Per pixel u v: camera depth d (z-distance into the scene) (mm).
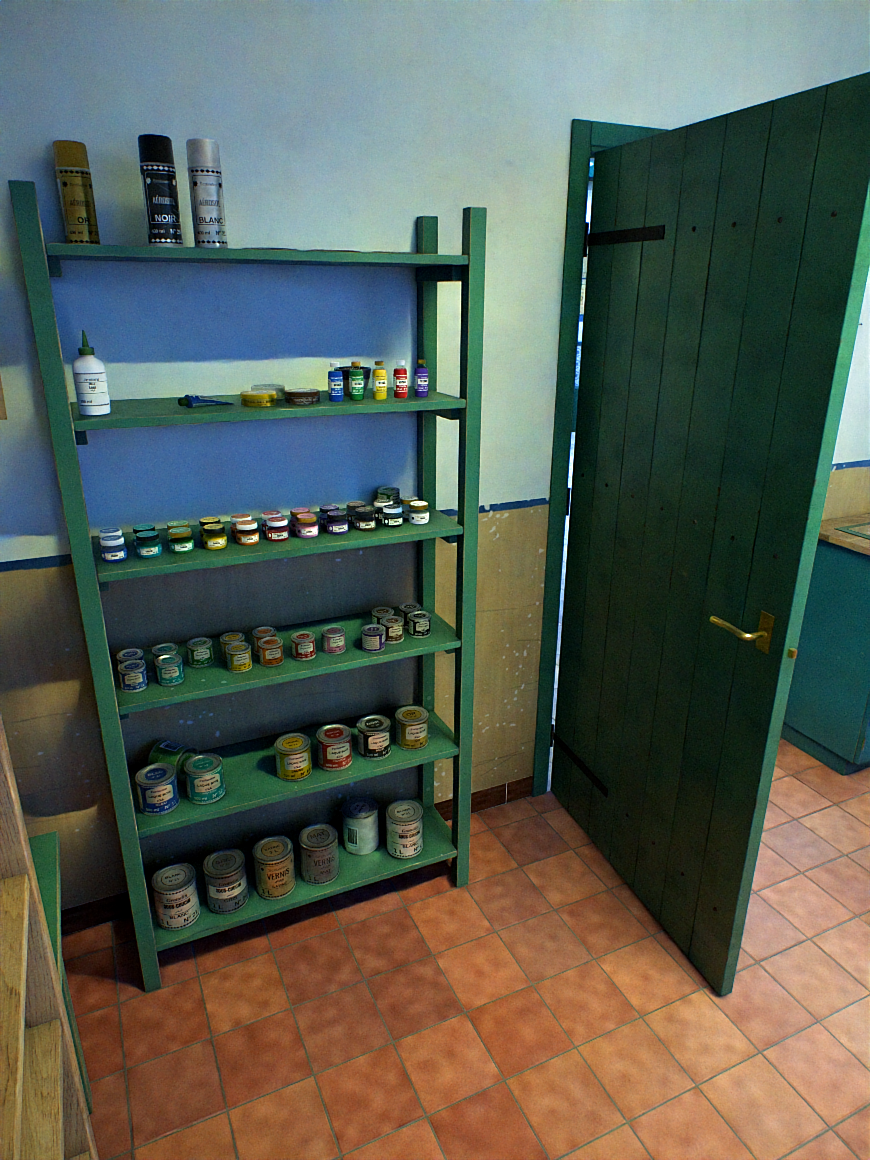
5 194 1591
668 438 1945
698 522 1873
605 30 2016
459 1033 1915
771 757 1760
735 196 1637
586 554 2392
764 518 1666
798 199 1485
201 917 2076
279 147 1779
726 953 1964
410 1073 1816
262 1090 1774
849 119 1362
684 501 1914
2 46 1514
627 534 2167
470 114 1939
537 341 2226
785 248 1528
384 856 2305
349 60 1783
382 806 2535
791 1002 2006
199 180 1521
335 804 2451
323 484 2089
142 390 1821
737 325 1675
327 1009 1975
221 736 2202
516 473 2340
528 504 2395
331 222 1880
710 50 2162
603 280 2134
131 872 1882
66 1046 1041
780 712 1720
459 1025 1935
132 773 2078
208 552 1764
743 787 1830
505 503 2358
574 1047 1884
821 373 1481
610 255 2089
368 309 1988
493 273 2101
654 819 2205
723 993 2009
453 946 2171
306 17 1718
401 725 2174
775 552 1647
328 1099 1756
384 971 2088
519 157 2028
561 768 2726
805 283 1492
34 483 1787
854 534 2814
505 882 2404
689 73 2158
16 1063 707
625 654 2248
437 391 2143
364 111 1831
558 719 2704
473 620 2076
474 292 1777
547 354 2253
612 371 2144
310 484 2073
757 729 1762
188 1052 1861
